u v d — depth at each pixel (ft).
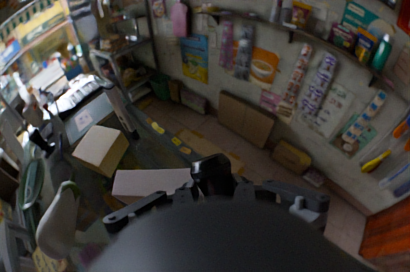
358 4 0.792
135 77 5.526
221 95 4.291
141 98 6.142
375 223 2.370
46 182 3.591
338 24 1.258
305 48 2.083
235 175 0.486
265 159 4.423
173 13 3.122
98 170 0.773
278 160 4.256
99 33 5.344
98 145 0.797
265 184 0.355
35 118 1.071
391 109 1.384
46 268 0.359
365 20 0.902
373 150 2.117
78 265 1.930
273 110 3.668
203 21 3.016
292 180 3.994
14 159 2.548
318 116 2.845
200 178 0.434
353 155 2.621
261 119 3.866
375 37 0.929
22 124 1.051
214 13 2.384
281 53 2.529
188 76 4.936
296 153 3.744
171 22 3.576
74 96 1.331
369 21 0.854
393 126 1.477
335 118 2.547
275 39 2.389
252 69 3.259
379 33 0.842
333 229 2.996
